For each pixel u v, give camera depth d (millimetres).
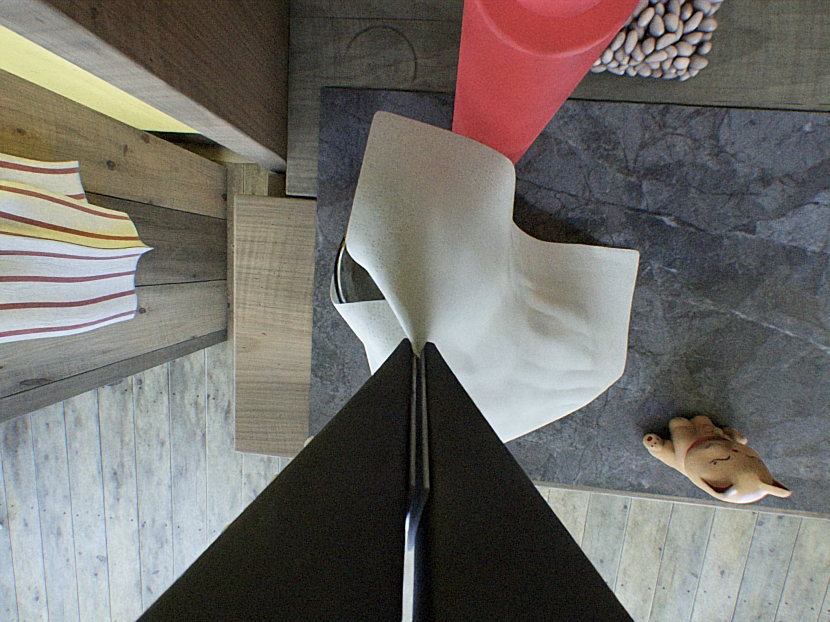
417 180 128
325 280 287
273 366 302
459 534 60
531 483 74
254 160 280
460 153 138
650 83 251
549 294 222
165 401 1291
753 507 290
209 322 1131
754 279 264
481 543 59
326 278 287
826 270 259
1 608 1485
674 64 230
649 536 1233
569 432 291
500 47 115
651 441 276
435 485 71
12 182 531
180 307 996
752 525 1201
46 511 1398
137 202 840
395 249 117
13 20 117
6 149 574
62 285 611
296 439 311
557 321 216
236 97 208
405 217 121
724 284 266
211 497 1336
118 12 132
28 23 118
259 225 286
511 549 59
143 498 1357
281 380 304
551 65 116
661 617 1275
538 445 294
